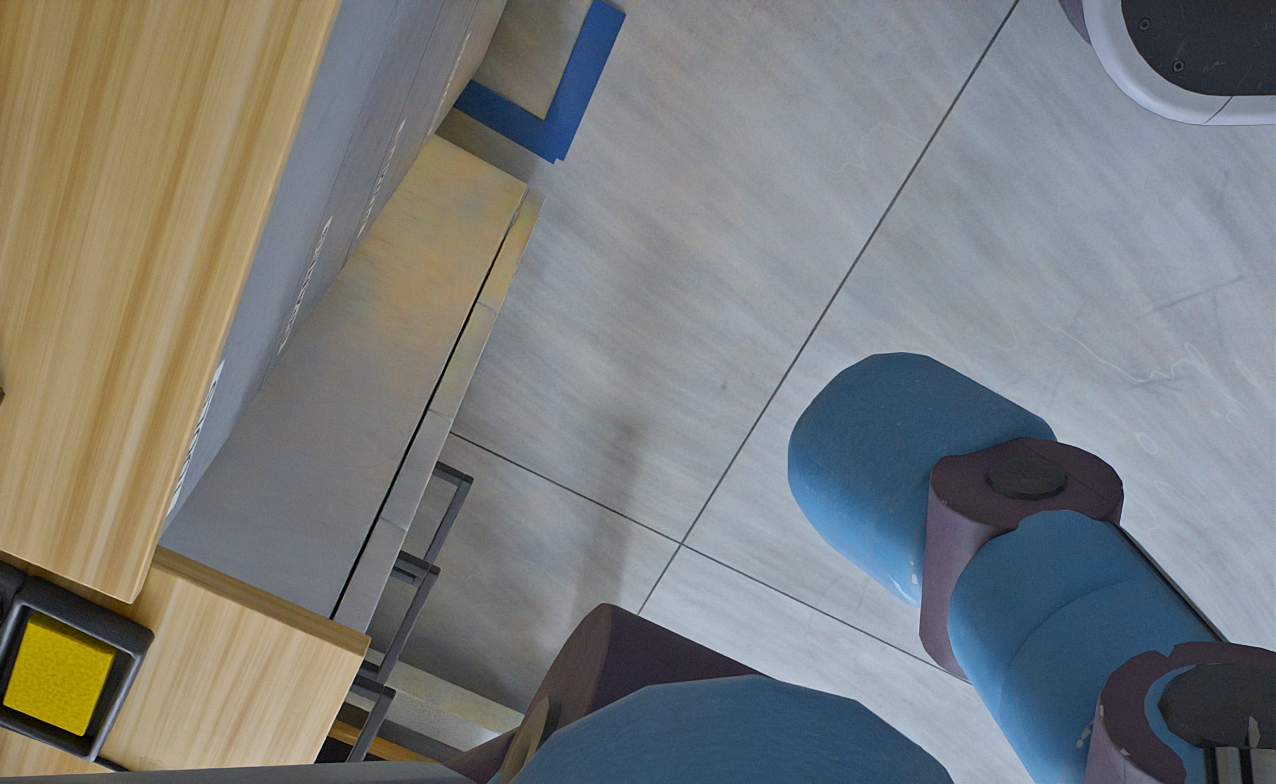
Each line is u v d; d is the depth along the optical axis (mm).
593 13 1221
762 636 1624
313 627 721
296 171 527
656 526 1539
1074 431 1451
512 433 1475
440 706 1587
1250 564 1541
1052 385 1420
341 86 542
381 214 1096
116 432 527
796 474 135
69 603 697
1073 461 121
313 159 554
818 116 1269
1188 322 1375
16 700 725
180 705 749
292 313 699
